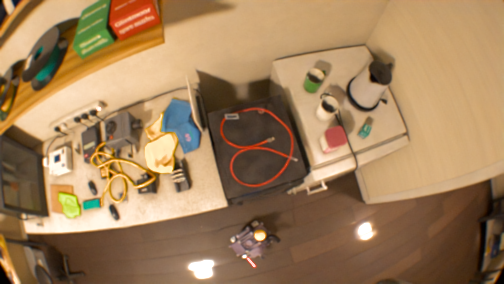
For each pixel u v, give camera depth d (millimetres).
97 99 994
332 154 999
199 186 1029
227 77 1226
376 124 1040
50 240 1554
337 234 1676
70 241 1585
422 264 1525
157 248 1636
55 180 1012
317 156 997
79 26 457
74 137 1093
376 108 1064
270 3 800
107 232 1651
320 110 979
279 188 963
